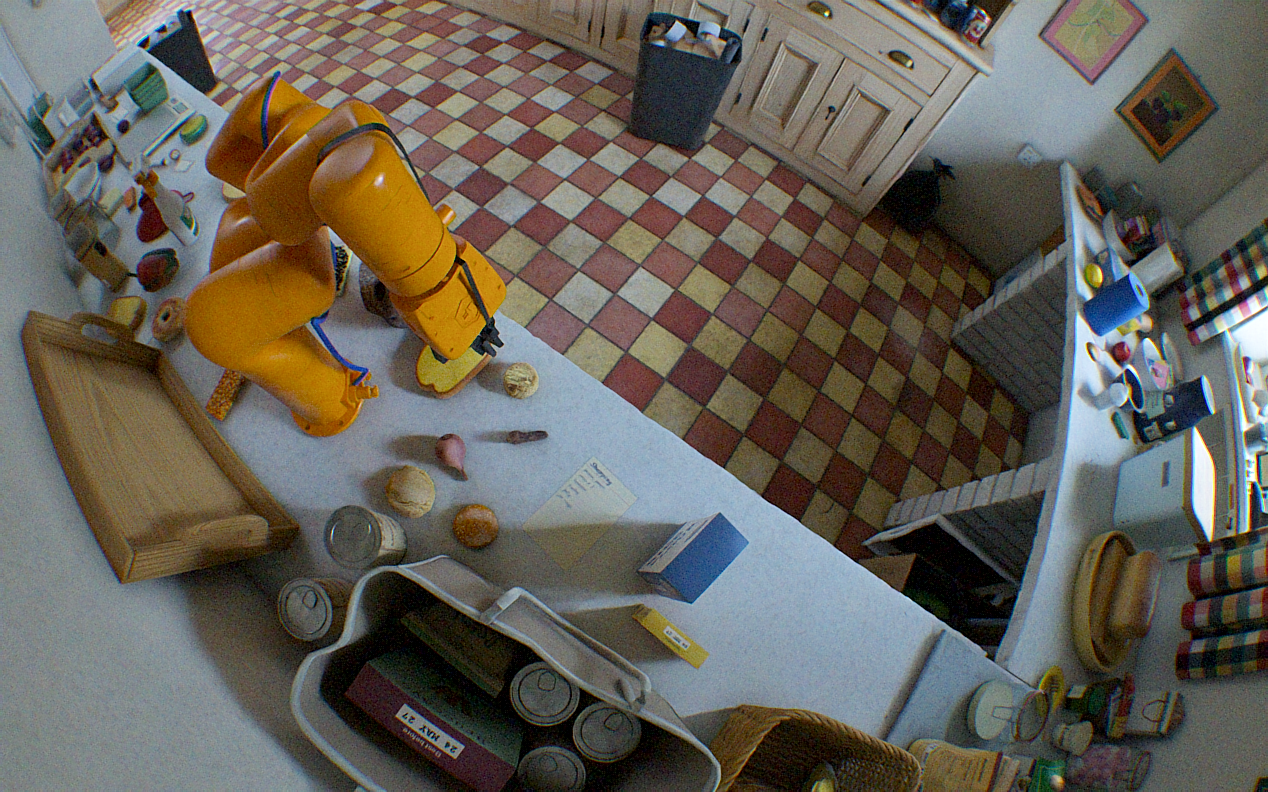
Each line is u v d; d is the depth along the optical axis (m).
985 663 0.636
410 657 0.458
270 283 0.374
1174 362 0.990
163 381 0.581
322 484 0.601
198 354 0.621
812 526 1.500
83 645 0.167
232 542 0.433
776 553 0.675
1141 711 0.539
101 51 1.125
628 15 1.850
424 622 0.424
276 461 0.597
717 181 1.949
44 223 0.542
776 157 2.076
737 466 1.530
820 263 1.884
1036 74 1.241
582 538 0.640
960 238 2.091
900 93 1.473
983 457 1.711
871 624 0.656
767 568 0.665
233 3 2.133
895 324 1.850
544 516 0.642
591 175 1.849
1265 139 0.541
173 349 0.613
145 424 0.472
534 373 0.689
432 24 2.126
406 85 1.913
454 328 0.464
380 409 0.653
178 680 0.244
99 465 0.335
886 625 0.658
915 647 0.651
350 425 0.637
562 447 0.680
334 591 0.487
